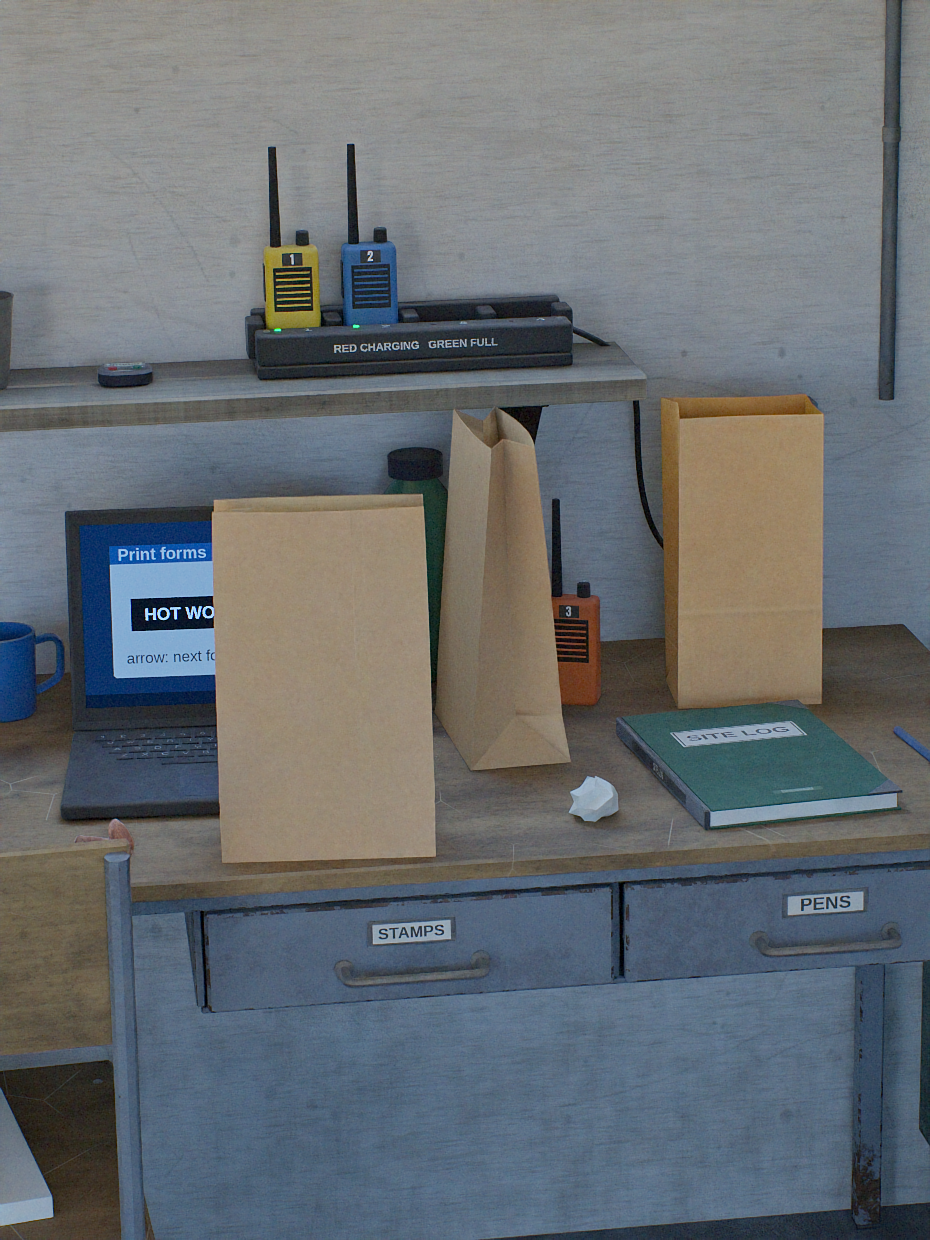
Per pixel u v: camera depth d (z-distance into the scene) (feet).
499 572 10.239
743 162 11.316
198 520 10.624
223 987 9.592
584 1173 12.358
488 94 11.120
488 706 10.295
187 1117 12.057
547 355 10.977
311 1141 12.157
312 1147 12.165
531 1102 12.241
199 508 10.625
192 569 10.622
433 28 11.029
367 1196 12.256
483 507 10.136
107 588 10.605
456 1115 12.212
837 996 12.295
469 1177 12.294
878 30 11.249
